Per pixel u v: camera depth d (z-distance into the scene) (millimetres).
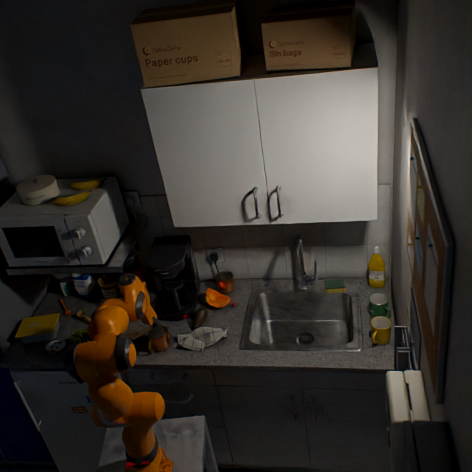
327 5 1979
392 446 1539
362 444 2587
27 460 3117
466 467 1031
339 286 2655
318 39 1880
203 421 2285
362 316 2511
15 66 2403
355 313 2530
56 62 2364
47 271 2519
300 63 1939
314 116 2008
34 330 2646
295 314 2777
